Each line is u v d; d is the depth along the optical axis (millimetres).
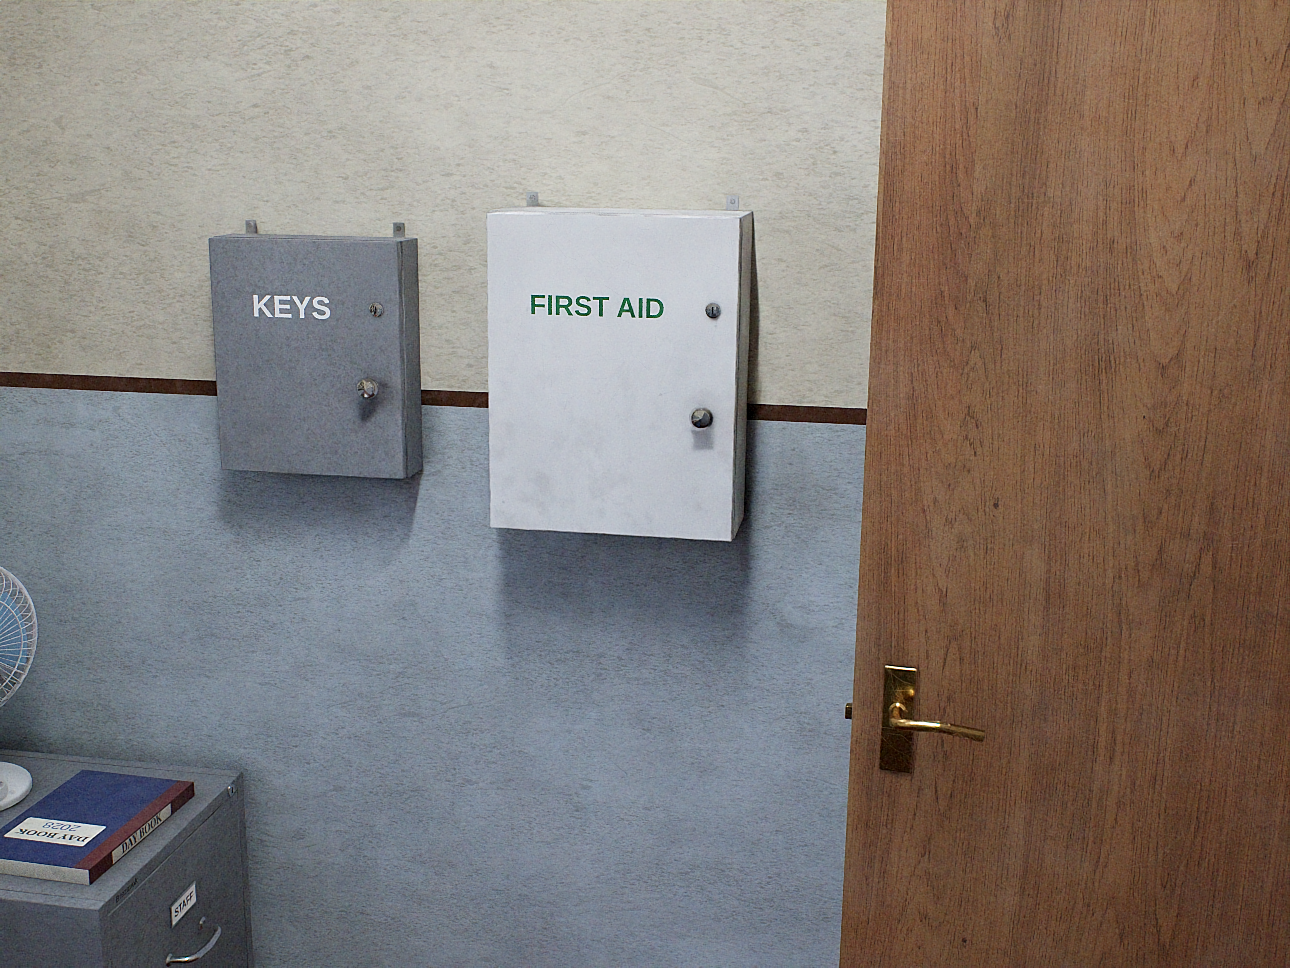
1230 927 1899
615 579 2295
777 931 2386
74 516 2441
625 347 2047
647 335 2038
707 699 2314
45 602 2489
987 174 1776
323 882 2519
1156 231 1736
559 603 2322
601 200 2162
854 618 2241
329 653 2415
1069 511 1838
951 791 1965
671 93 2109
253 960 2528
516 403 2095
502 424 2106
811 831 2335
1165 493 1801
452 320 2246
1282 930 1881
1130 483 1810
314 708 2444
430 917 2497
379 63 2174
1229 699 1835
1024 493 1849
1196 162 1707
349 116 2201
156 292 2322
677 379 2045
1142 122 1714
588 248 2025
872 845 2015
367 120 2197
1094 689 1880
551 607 2326
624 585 2295
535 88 2142
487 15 2130
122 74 2249
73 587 2473
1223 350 1745
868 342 2140
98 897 2036
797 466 2202
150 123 2259
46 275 2350
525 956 2481
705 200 2135
